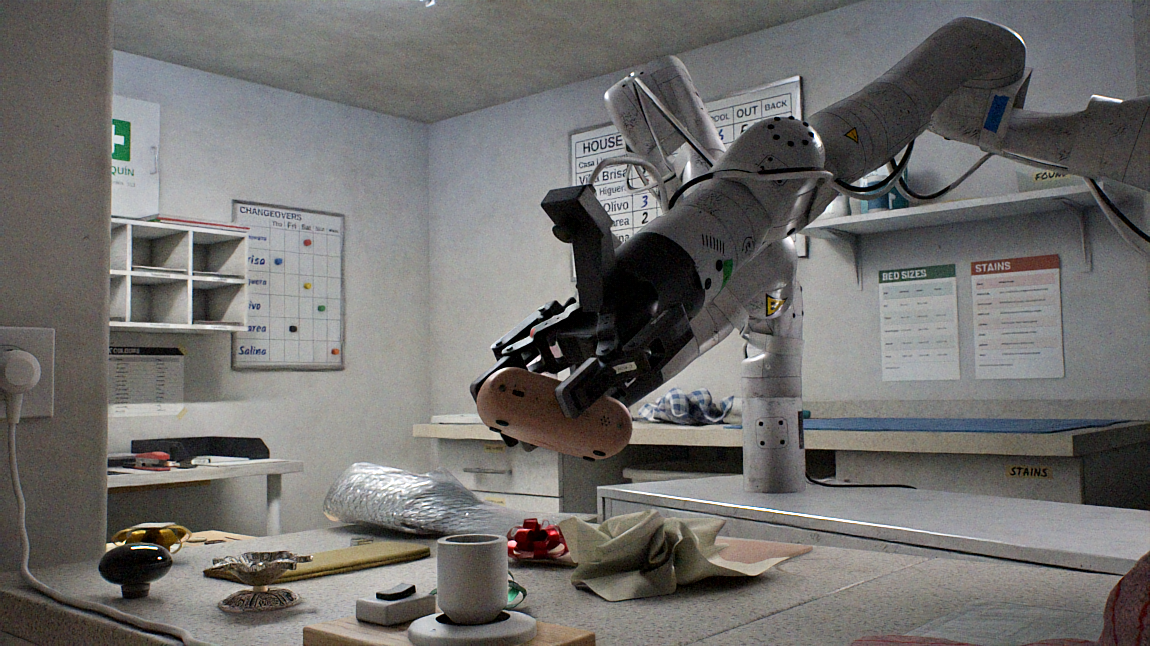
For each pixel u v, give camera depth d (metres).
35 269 0.950
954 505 1.315
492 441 2.847
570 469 2.711
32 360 0.907
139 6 2.751
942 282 2.621
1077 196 2.250
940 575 0.771
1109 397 2.352
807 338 2.876
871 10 2.785
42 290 0.953
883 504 1.340
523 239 3.644
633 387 1.015
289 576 0.791
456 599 0.520
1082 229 2.387
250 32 2.963
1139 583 0.426
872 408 2.719
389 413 3.796
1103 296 2.369
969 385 2.568
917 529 1.107
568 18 2.894
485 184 3.788
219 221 3.068
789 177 0.764
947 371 2.604
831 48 2.861
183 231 2.992
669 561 0.749
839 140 0.854
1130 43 2.352
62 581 0.811
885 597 0.695
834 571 0.795
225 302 3.178
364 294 3.740
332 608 0.692
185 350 3.204
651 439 2.375
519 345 0.693
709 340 1.048
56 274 0.964
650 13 2.866
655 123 1.256
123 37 2.987
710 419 2.547
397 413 3.824
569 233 0.664
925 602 0.677
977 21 0.991
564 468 2.694
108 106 1.011
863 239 2.774
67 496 0.960
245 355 3.350
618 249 0.714
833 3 2.814
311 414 3.540
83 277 0.982
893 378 2.699
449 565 0.523
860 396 2.762
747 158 0.790
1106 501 1.944
